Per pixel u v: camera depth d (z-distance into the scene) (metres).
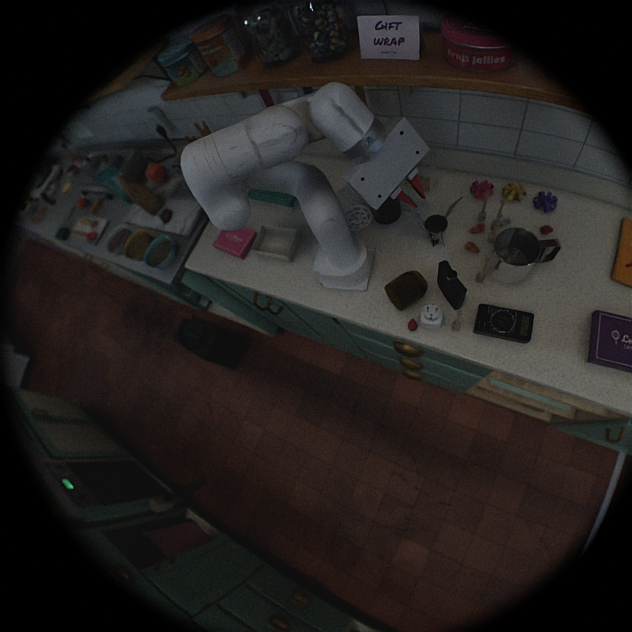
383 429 1.531
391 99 0.719
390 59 0.501
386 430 1.525
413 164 0.495
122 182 1.024
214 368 1.943
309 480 1.555
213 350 1.671
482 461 1.353
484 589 1.167
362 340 1.082
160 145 1.293
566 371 0.610
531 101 0.564
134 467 1.705
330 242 0.654
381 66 0.500
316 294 0.850
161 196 1.183
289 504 1.544
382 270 0.814
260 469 1.648
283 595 1.171
